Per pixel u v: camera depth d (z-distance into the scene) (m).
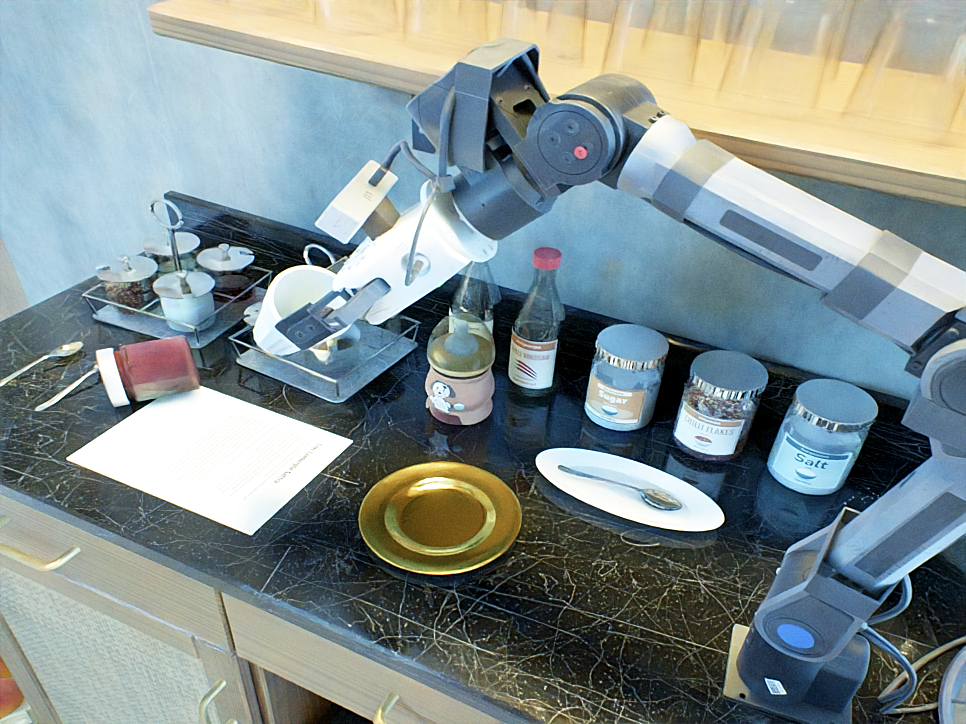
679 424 0.975
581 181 0.524
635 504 0.909
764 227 0.493
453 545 0.844
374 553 0.840
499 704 0.720
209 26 0.788
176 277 1.093
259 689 1.013
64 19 1.190
